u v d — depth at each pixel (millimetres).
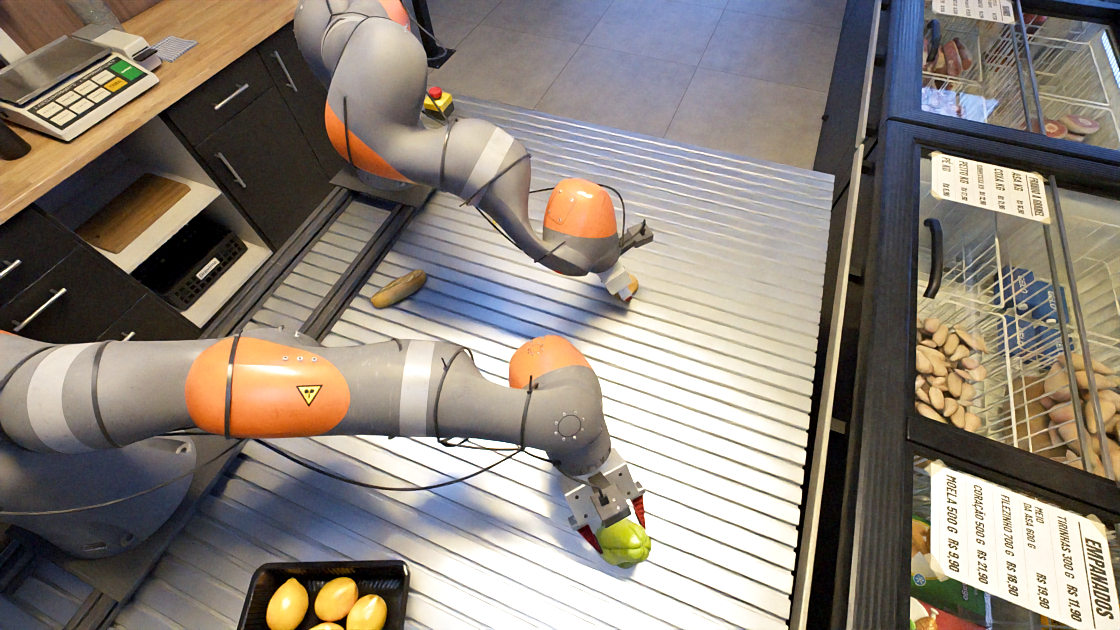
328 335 1061
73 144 1445
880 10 2254
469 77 3180
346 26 773
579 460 659
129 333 1736
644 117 2883
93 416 525
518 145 759
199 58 1698
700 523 826
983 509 894
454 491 868
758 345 1015
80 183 1906
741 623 745
